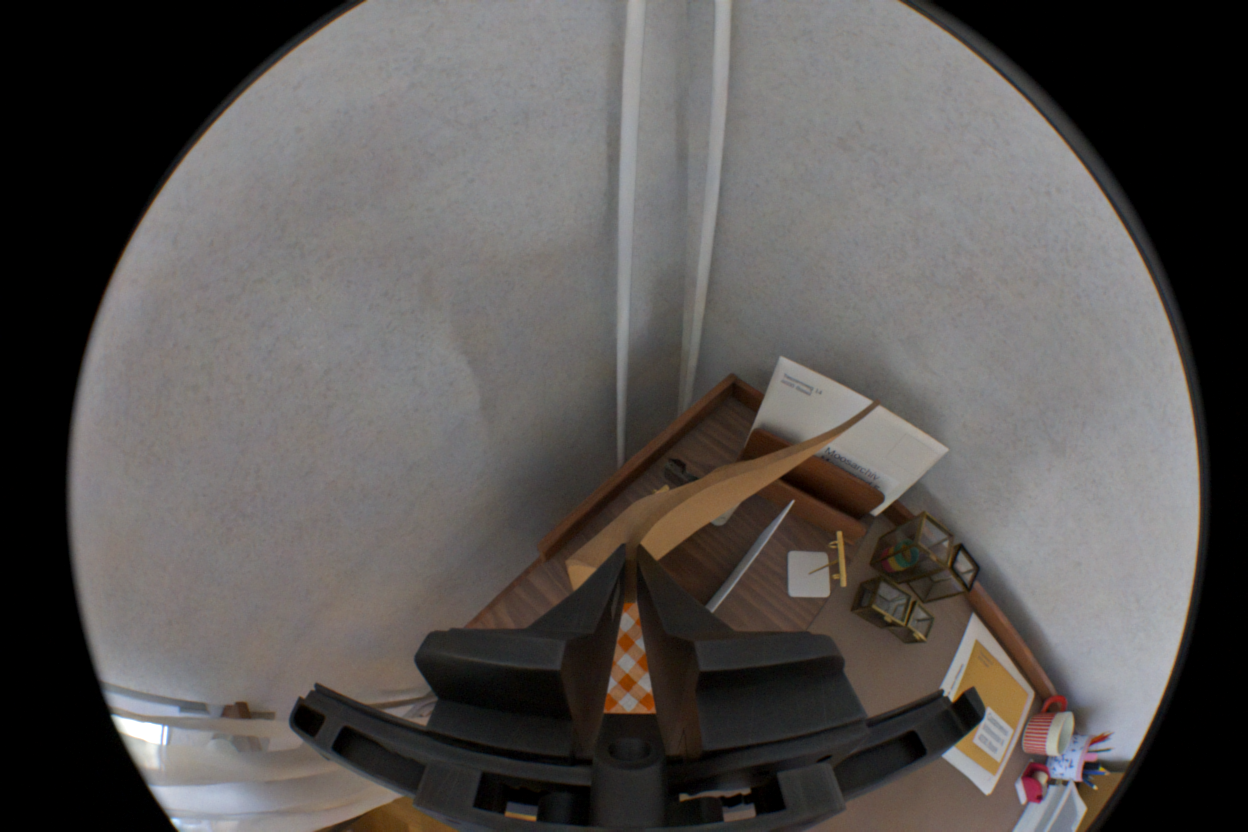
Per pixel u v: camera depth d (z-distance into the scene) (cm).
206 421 10.9
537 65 11.1
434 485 40.6
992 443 25.8
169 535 8.8
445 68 7.3
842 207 23.0
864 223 22.6
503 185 20.5
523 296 32.2
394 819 67.2
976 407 25.6
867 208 21.0
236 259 6.9
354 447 27.2
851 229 24.4
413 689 72.2
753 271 39.3
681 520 19.2
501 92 12.1
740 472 12.2
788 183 25.0
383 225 15.8
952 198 12.7
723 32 9.2
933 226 16.7
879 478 34.2
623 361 47.0
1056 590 21.8
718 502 18.2
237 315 9.7
